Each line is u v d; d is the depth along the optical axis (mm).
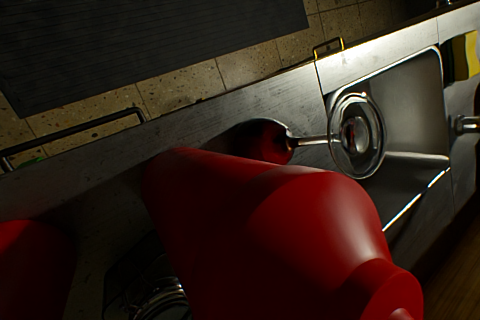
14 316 103
